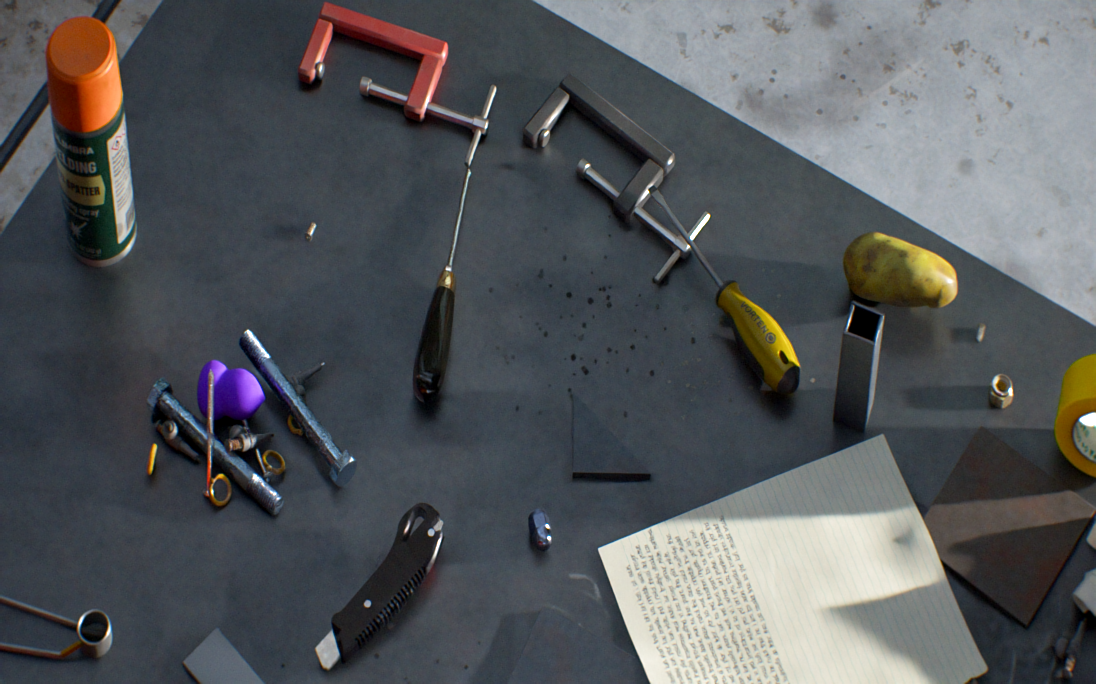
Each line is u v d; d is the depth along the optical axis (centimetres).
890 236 292.7
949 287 284.2
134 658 269.4
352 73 301.5
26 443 280.1
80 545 274.9
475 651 270.2
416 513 274.8
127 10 423.8
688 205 294.2
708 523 276.7
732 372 284.9
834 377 284.8
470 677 268.9
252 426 281.3
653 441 281.1
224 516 276.6
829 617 272.1
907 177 411.6
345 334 286.4
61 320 286.8
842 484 279.0
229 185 294.7
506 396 283.3
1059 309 288.9
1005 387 283.5
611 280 289.8
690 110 299.8
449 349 285.7
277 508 276.2
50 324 286.5
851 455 280.6
